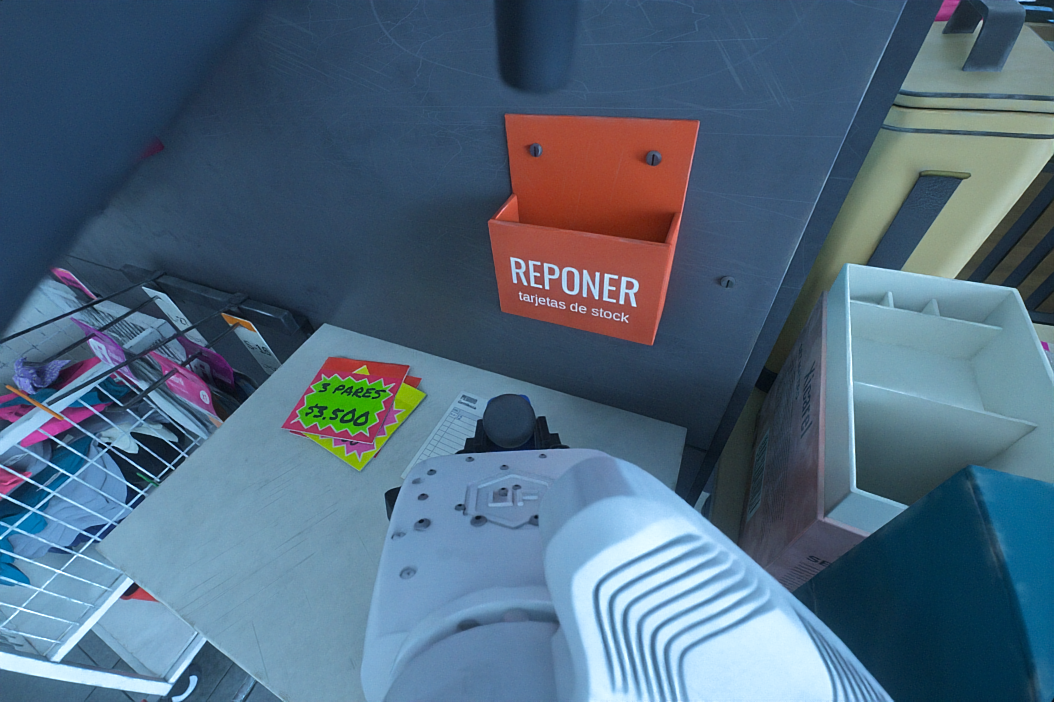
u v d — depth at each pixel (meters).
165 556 0.345
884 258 0.386
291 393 0.459
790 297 0.254
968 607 0.132
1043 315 1.376
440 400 0.428
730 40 0.184
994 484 0.139
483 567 0.128
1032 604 0.116
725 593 0.071
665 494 0.080
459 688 0.084
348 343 0.505
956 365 0.346
